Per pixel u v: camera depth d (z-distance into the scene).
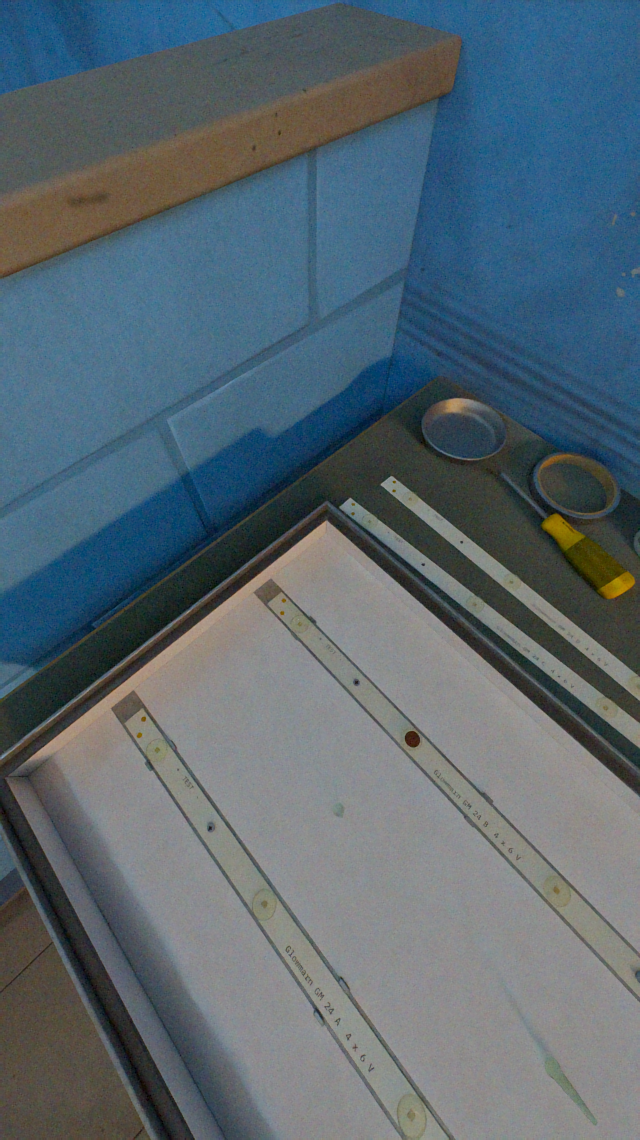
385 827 0.279
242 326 0.356
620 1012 0.237
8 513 0.323
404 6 0.323
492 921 0.256
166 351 0.322
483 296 0.418
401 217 0.401
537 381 0.432
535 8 0.274
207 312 0.324
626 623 0.351
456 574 0.373
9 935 0.930
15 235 0.209
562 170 0.314
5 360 0.252
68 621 0.456
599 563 0.348
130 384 0.320
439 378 0.490
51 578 0.396
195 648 0.335
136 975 0.246
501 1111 0.220
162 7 0.484
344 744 0.302
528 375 0.435
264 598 0.355
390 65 0.284
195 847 0.274
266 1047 0.231
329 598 0.354
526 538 0.390
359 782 0.291
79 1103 0.813
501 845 0.273
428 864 0.269
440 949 0.250
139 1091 0.195
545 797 0.286
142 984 0.244
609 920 0.256
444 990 0.242
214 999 0.241
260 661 0.330
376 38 0.304
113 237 0.249
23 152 0.220
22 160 0.215
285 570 0.367
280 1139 0.216
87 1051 0.846
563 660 0.337
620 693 0.325
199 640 0.338
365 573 0.365
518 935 0.253
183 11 0.467
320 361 0.460
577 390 0.408
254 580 0.343
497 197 0.356
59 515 0.355
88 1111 0.809
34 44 0.721
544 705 0.276
